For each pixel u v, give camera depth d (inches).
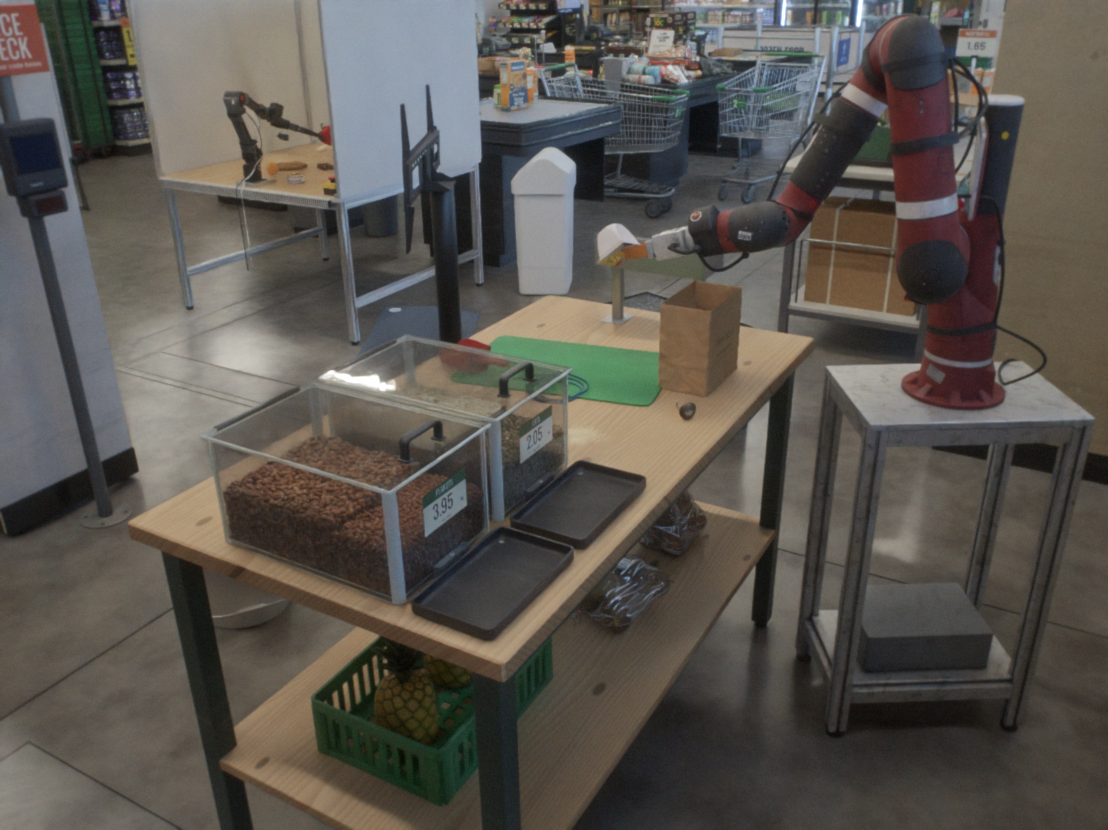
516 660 51.75
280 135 194.34
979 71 314.89
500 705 53.92
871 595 94.73
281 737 74.33
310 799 68.73
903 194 69.88
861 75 73.60
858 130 74.40
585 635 85.06
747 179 318.70
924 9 583.72
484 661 51.19
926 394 81.25
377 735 68.40
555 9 404.99
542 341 93.33
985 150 70.67
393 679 70.86
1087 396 130.86
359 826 66.50
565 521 63.10
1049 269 127.48
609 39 399.77
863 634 90.17
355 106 173.52
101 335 130.19
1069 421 77.82
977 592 98.08
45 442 126.19
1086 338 128.29
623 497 65.82
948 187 68.81
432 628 53.35
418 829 66.19
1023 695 89.46
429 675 77.84
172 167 200.21
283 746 73.47
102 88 373.92
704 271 89.94
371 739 69.33
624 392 81.90
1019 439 78.46
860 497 80.27
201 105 203.35
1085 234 123.88
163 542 62.80
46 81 116.83
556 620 55.14
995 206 74.06
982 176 71.73
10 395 120.78
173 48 194.86
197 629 67.70
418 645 53.49
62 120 157.04
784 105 304.48
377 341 143.57
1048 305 129.15
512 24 408.36
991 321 78.78
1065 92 119.30
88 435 124.65
